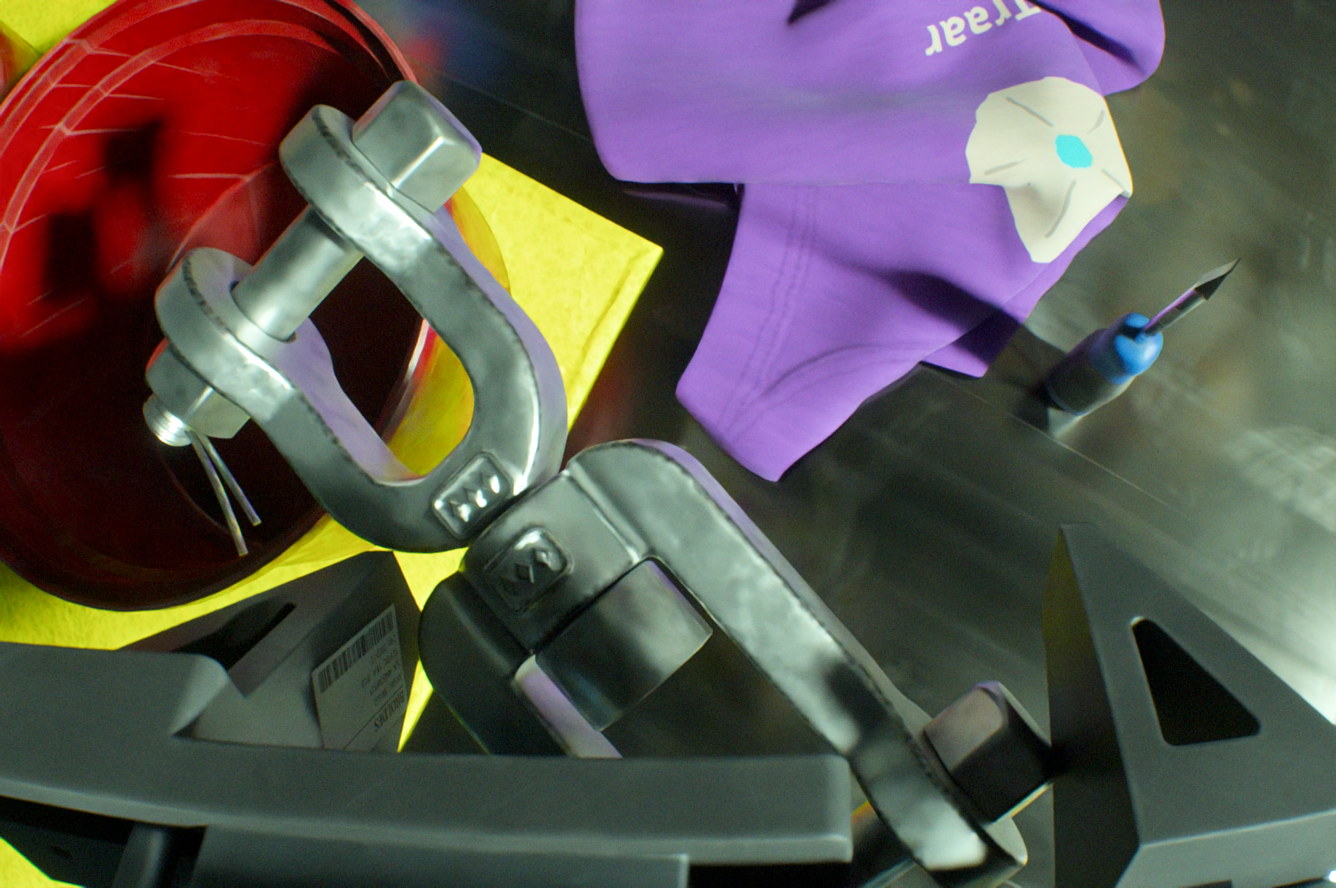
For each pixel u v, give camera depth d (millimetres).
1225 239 286
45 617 338
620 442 129
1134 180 293
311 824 73
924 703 285
